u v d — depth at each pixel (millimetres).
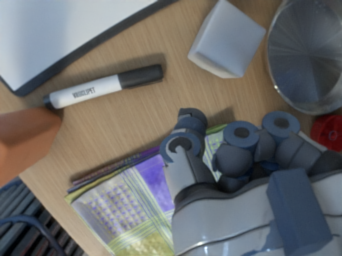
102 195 269
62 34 191
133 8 198
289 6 225
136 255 325
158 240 328
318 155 113
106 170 268
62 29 190
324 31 248
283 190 80
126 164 267
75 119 236
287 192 80
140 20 206
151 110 255
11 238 516
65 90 208
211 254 94
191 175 122
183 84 251
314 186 104
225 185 143
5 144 137
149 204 301
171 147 132
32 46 189
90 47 205
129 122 255
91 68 216
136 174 270
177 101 258
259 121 297
